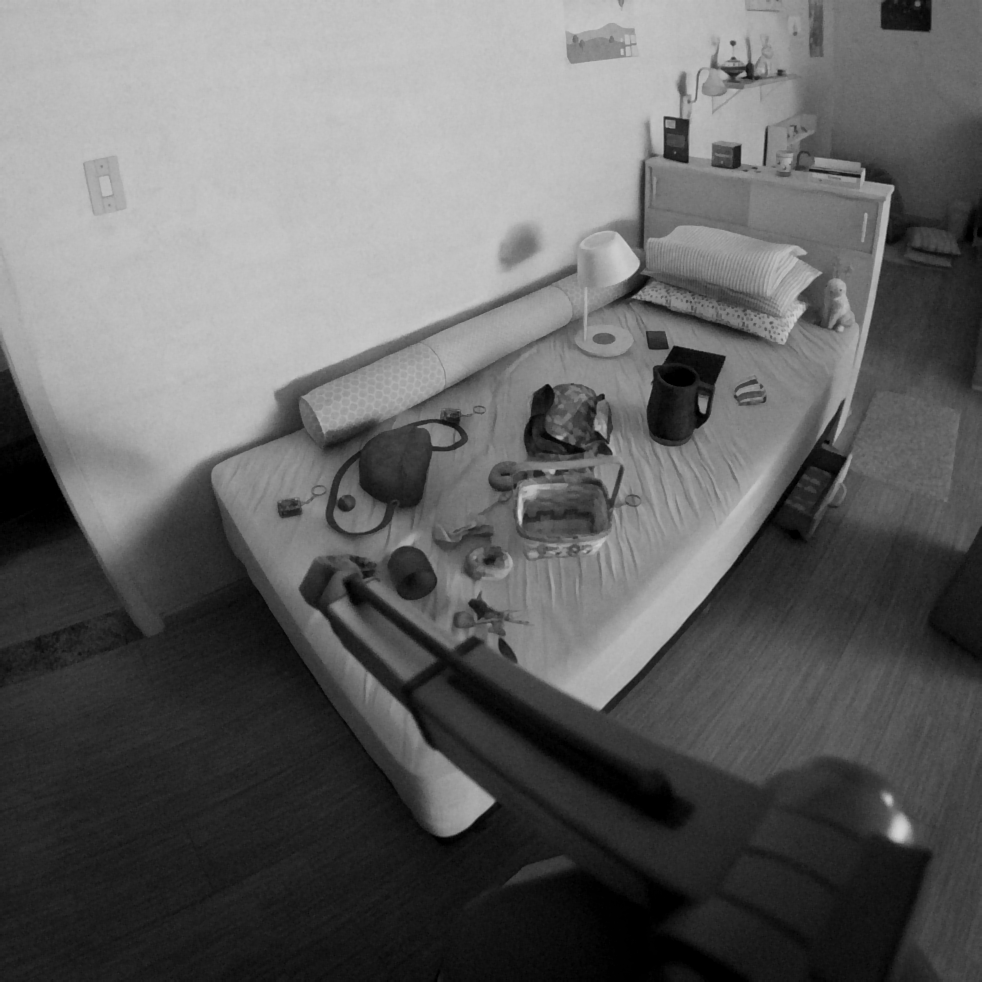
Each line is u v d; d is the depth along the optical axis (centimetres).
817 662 96.7
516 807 28.8
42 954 39.0
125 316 116.0
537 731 32.2
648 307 192.7
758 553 137.0
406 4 149.1
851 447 169.1
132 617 121.4
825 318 159.2
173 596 128.7
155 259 119.0
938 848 44.1
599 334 175.7
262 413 140.3
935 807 51.6
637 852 19.6
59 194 104.4
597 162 209.4
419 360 149.7
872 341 232.3
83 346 110.6
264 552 100.9
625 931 19.7
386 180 153.8
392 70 149.7
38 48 97.5
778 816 18.2
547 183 193.5
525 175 186.3
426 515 109.7
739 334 165.6
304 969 45.8
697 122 255.0
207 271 126.9
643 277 203.7
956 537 115.8
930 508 130.5
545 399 138.6
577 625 79.5
